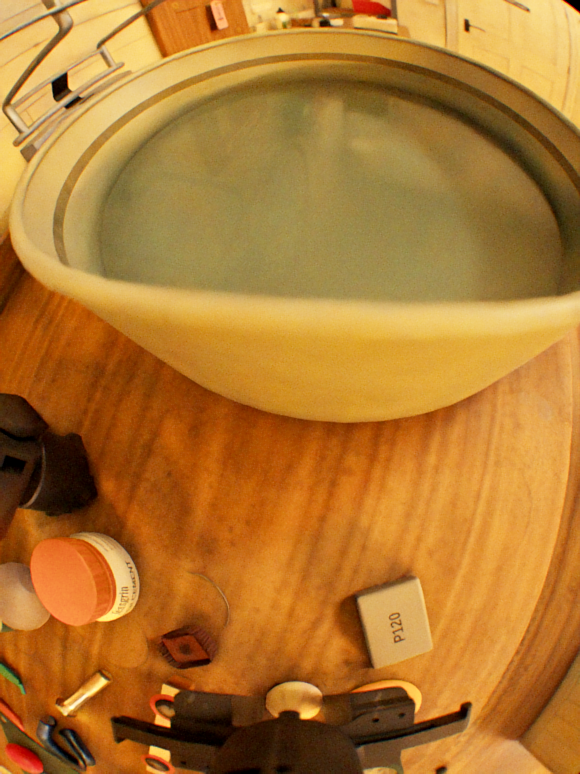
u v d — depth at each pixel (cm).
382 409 17.7
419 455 21.3
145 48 32.9
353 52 24.5
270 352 10.5
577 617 67.8
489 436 20.8
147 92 24.6
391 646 15.9
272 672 17.8
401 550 19.5
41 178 17.6
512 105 17.7
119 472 23.9
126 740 15.4
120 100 22.8
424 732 7.7
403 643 15.8
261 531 21.3
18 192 14.3
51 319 30.1
